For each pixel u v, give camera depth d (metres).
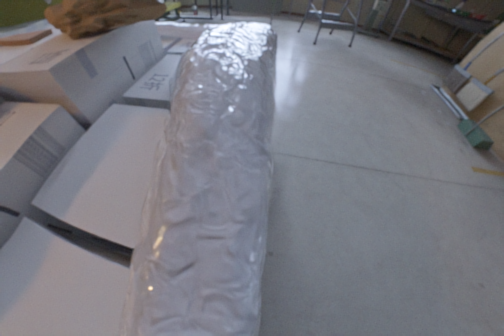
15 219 0.120
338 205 0.666
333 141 0.899
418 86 1.469
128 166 0.174
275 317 0.431
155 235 0.133
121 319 0.091
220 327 0.084
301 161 0.804
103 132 0.205
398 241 0.567
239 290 0.100
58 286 0.095
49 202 0.140
